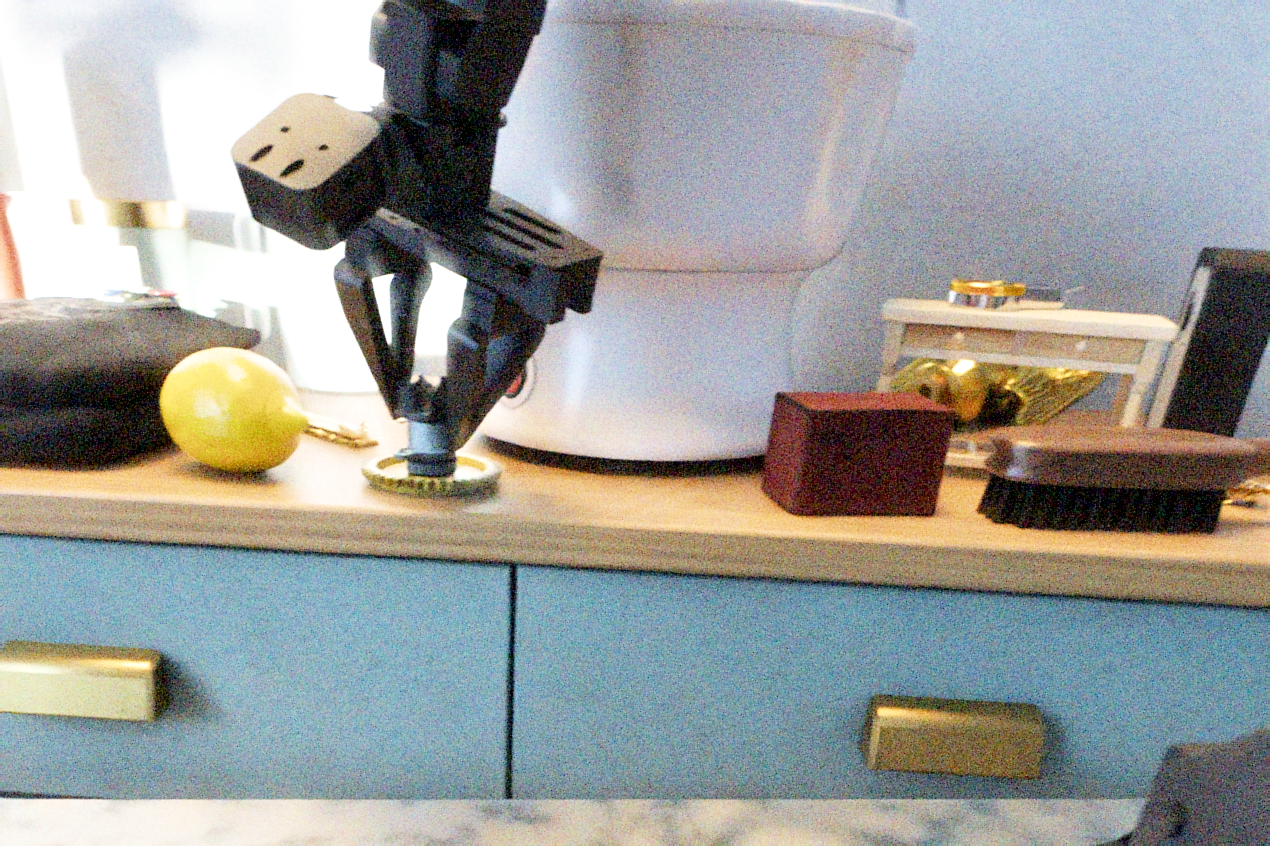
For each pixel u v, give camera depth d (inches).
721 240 20.82
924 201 31.47
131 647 22.74
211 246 33.38
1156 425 26.39
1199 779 9.35
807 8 18.54
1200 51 29.21
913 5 29.10
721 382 23.17
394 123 16.47
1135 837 10.54
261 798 24.52
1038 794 23.11
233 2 30.09
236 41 30.56
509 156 20.69
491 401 21.03
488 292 18.59
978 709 21.85
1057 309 24.30
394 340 21.52
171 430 21.69
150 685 22.38
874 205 31.60
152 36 30.63
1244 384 24.45
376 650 22.39
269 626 22.27
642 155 19.74
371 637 22.24
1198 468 20.39
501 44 16.43
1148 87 29.70
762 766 23.21
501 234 18.17
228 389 20.71
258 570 21.64
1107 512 20.92
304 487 21.59
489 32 16.16
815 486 20.85
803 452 20.49
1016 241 31.84
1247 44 29.06
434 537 20.64
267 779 24.24
